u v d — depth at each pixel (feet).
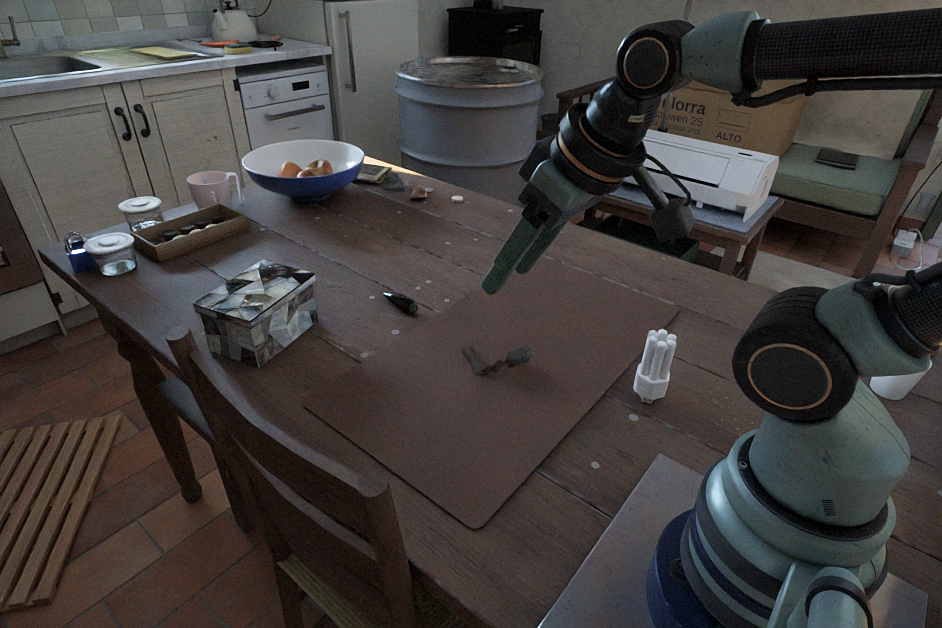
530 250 1.764
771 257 9.222
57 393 6.058
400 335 2.973
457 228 4.124
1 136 5.676
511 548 1.937
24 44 6.980
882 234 8.345
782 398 1.227
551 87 13.843
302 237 3.918
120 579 4.334
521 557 1.910
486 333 2.994
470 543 1.949
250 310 2.601
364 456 2.264
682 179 7.123
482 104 6.956
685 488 2.142
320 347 2.863
